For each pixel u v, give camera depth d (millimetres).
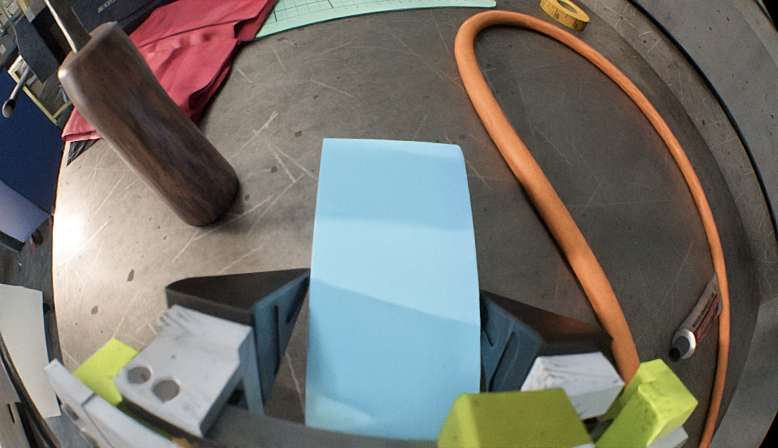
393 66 180
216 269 132
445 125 160
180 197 113
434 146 124
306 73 179
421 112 164
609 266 127
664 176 150
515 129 160
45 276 1007
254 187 148
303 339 120
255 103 170
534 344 59
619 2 203
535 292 124
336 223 112
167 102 87
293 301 96
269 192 146
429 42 192
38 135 917
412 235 110
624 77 175
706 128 163
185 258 134
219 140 160
